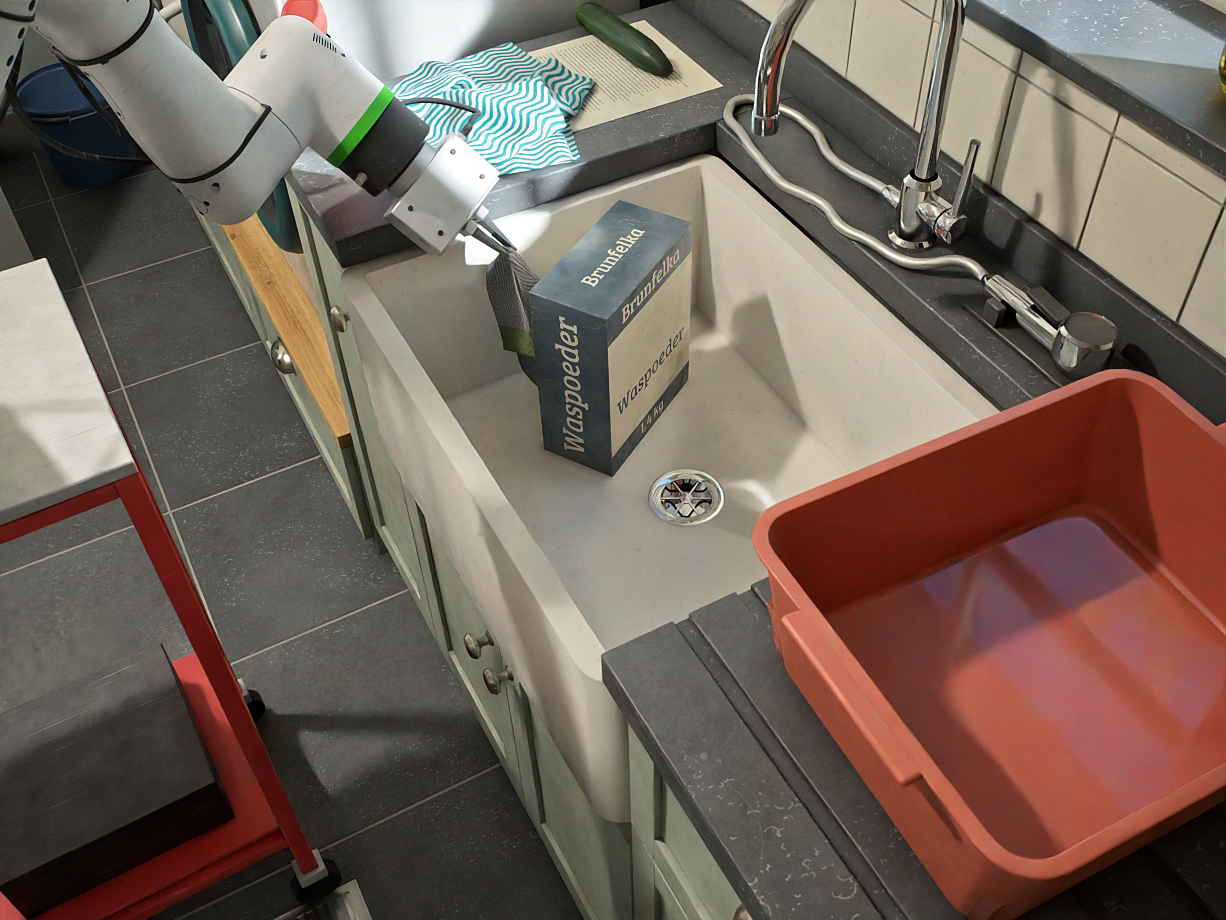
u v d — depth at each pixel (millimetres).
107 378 2581
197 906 1779
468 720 1986
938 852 790
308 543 2253
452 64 1625
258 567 2216
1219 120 1028
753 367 1597
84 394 1170
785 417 1539
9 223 2514
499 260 1416
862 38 1400
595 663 1013
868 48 1397
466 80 1540
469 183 1351
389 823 1863
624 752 1086
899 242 1324
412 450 1361
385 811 1877
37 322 1247
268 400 2523
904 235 1318
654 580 1364
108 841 1523
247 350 2634
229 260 2653
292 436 2449
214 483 2364
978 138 1286
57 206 3027
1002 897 747
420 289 1436
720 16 1639
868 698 762
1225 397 1101
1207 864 838
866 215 1371
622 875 1296
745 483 1463
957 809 709
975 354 1215
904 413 1314
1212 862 839
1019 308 1205
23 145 3179
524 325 1430
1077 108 1148
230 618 2138
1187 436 935
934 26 1283
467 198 1351
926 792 757
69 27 1033
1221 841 850
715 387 1580
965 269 1300
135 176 3113
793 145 1474
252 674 2056
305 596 2168
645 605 1340
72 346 1220
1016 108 1219
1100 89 1091
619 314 1316
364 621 2128
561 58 1631
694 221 1583
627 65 1615
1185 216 1081
